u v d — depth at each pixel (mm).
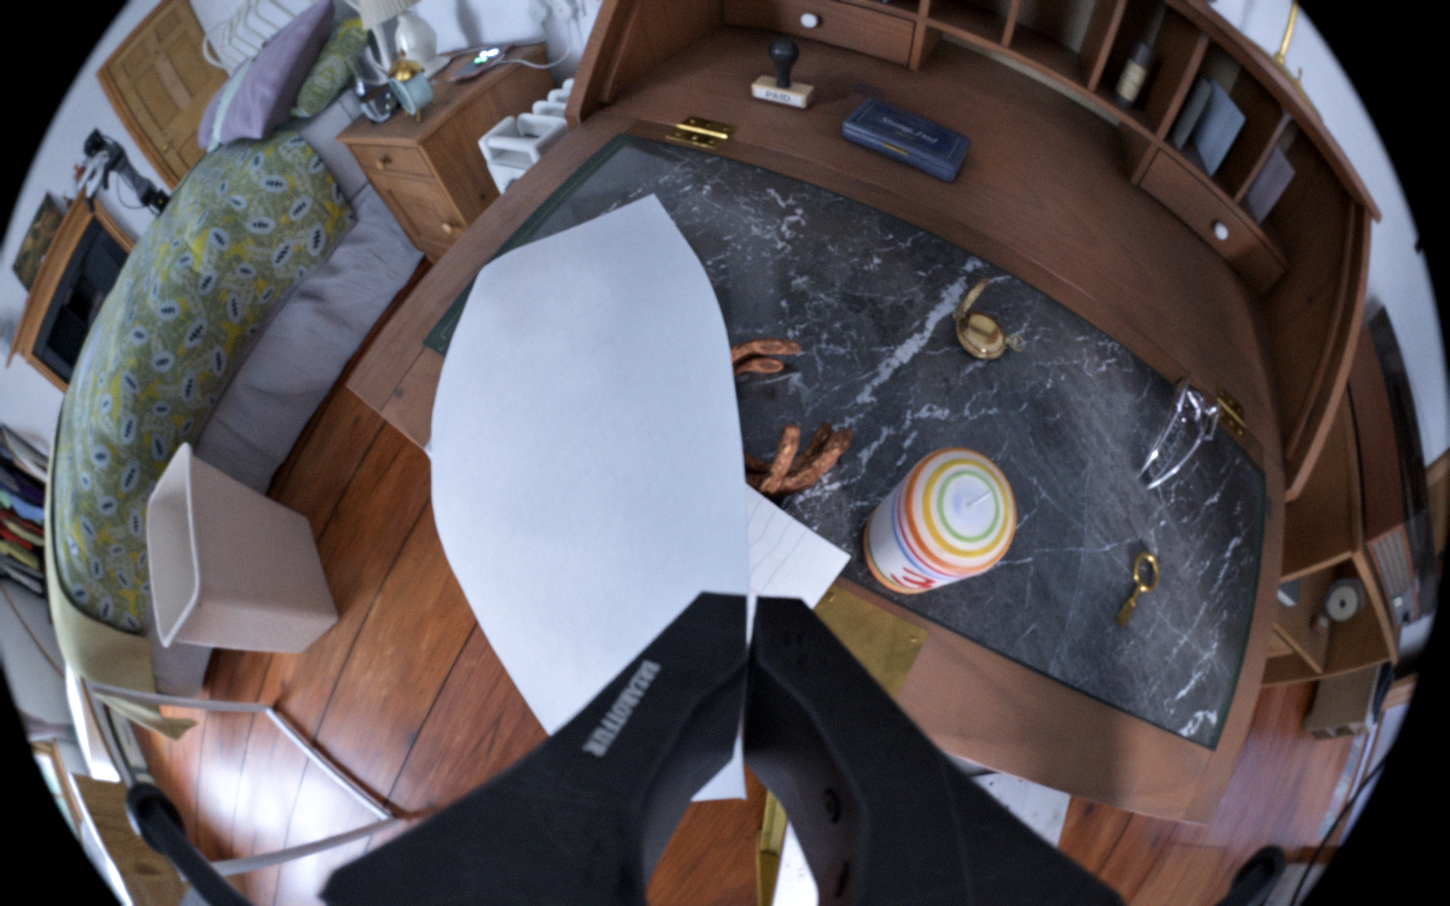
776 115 369
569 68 844
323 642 969
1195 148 274
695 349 187
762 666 74
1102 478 243
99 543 445
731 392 148
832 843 51
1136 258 303
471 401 252
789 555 217
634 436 194
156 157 955
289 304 961
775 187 331
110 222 805
